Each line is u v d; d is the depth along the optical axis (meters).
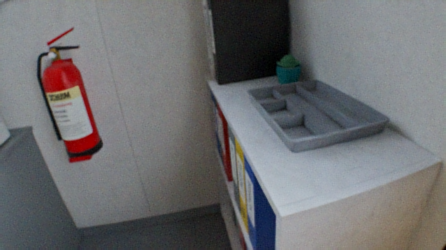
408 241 0.450
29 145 0.970
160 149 1.169
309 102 0.659
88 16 0.913
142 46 0.993
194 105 1.126
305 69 0.832
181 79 1.072
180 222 1.326
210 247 1.160
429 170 0.371
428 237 0.400
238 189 0.747
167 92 1.080
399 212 0.393
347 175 0.383
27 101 0.969
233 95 0.776
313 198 0.348
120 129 1.095
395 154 0.412
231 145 0.739
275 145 0.490
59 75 0.816
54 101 0.834
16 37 0.879
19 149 0.897
